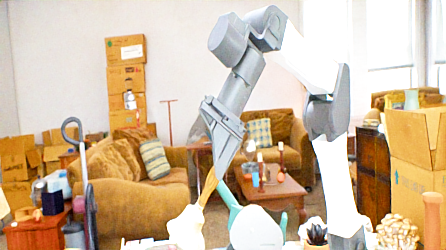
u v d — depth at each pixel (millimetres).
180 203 2972
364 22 6000
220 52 771
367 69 6069
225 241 4013
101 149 3570
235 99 801
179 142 6281
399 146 1348
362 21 5999
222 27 773
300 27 6021
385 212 2787
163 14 6087
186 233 840
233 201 1370
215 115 796
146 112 5949
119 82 5736
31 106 6294
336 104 902
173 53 6143
